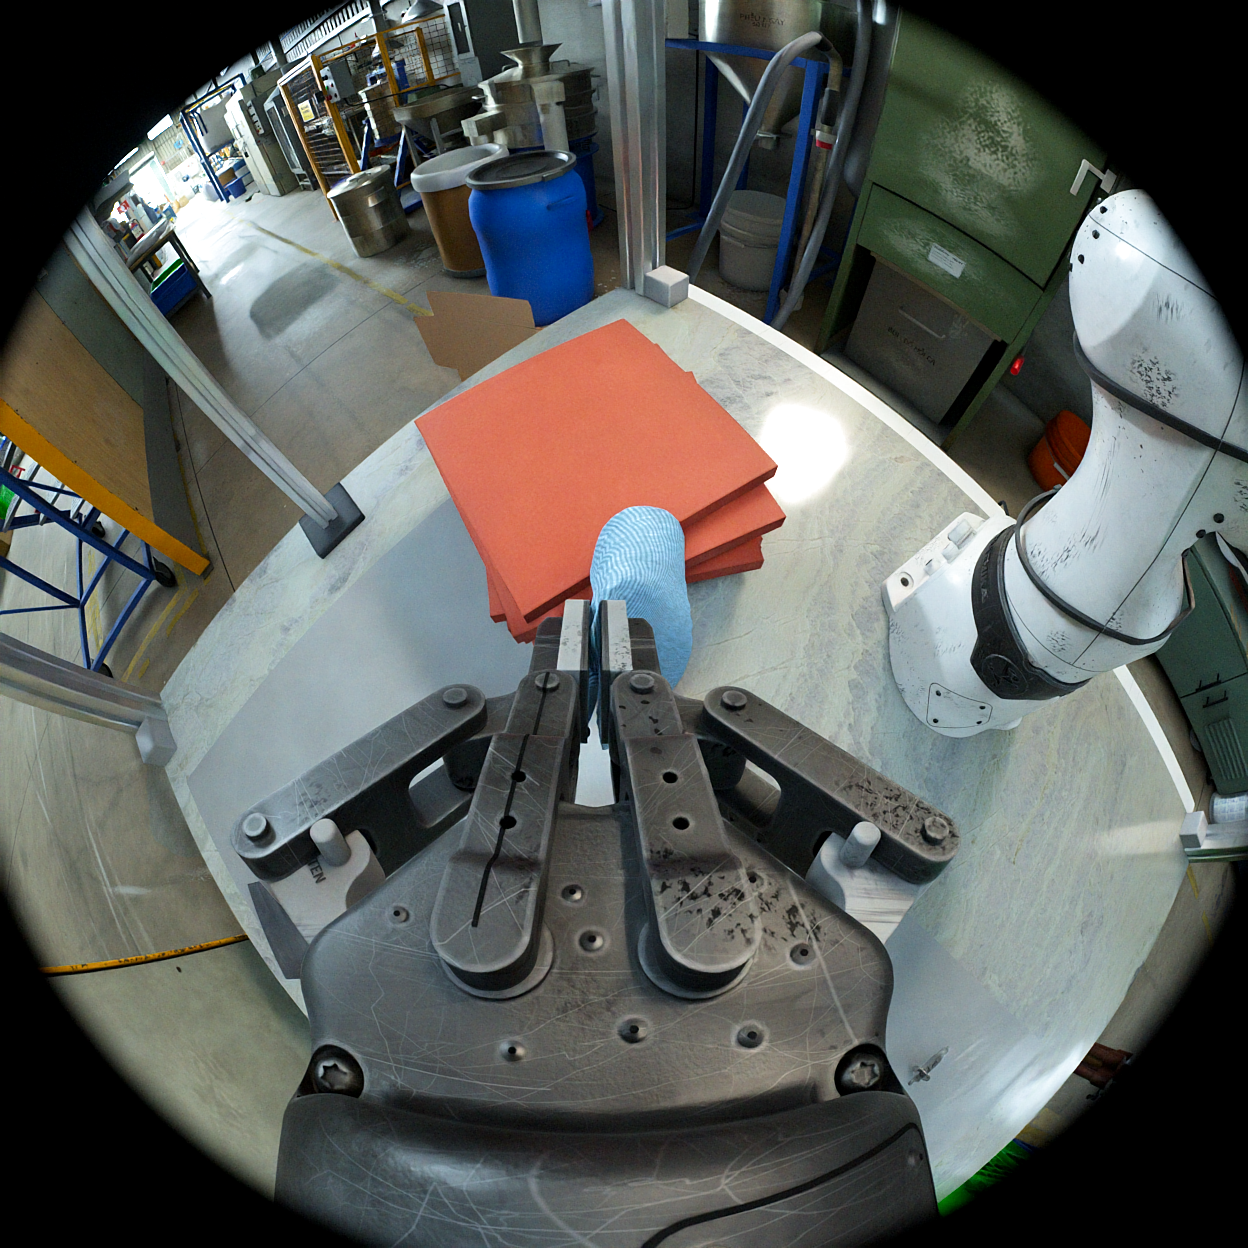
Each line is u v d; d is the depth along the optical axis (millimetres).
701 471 316
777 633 373
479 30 852
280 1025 381
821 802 77
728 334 481
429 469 438
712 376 459
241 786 347
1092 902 261
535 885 53
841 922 55
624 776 78
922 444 431
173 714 372
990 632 242
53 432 536
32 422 432
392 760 78
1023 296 698
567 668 108
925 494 408
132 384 1220
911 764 333
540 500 314
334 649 385
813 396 448
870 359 1372
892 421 440
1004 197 512
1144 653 143
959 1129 188
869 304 1194
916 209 742
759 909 58
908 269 921
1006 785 318
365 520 425
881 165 688
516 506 313
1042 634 201
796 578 386
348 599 399
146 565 1157
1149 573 114
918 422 1347
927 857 61
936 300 989
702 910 50
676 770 74
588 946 52
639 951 52
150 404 1374
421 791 96
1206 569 626
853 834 68
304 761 354
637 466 319
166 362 179
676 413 333
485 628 384
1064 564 173
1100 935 244
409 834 83
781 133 959
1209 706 740
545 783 71
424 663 377
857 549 392
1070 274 89
